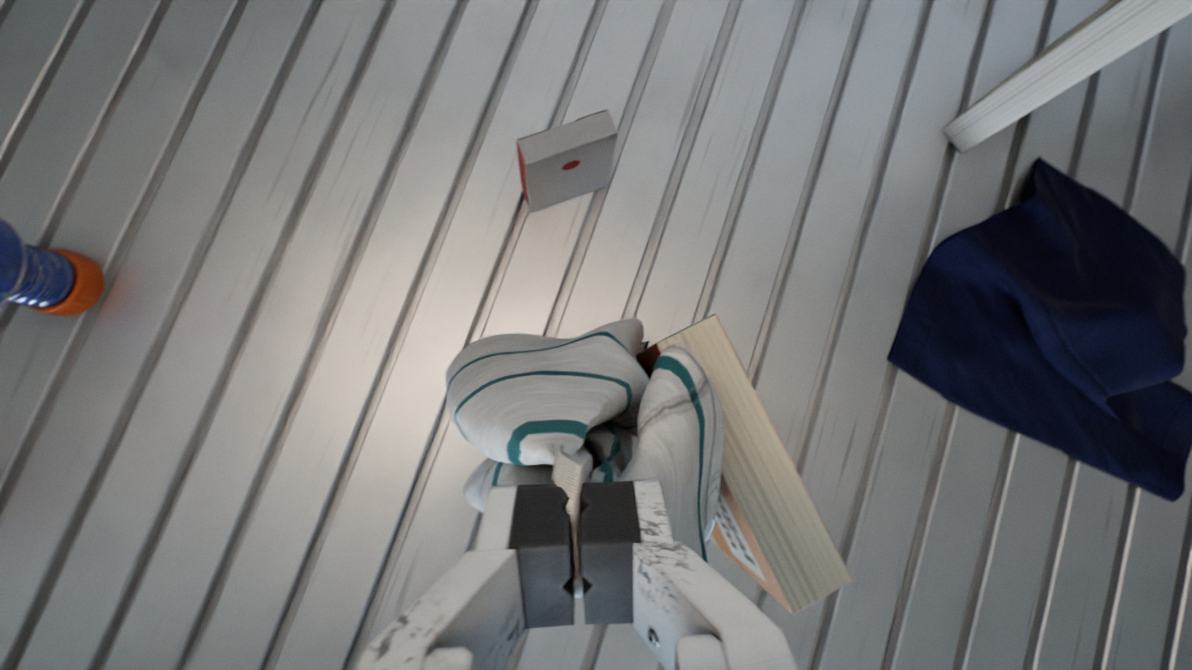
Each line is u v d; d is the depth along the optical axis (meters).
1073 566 0.448
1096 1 0.514
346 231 0.441
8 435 0.406
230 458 0.414
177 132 0.446
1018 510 0.451
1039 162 0.485
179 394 0.417
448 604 0.076
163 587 0.401
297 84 0.452
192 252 0.431
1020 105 0.418
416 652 0.069
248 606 0.403
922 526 0.450
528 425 0.131
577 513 0.095
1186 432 0.463
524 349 0.289
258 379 0.423
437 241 0.457
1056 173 0.487
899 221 0.474
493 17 0.471
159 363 0.419
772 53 0.485
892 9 0.498
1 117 0.433
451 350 0.435
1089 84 0.514
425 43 0.464
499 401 0.171
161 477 0.409
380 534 0.415
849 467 0.445
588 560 0.088
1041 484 0.455
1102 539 0.453
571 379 0.185
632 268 0.453
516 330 0.440
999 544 0.446
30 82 0.438
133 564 0.401
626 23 0.479
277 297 0.431
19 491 0.402
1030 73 0.398
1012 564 0.445
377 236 0.442
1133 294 0.454
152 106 0.442
